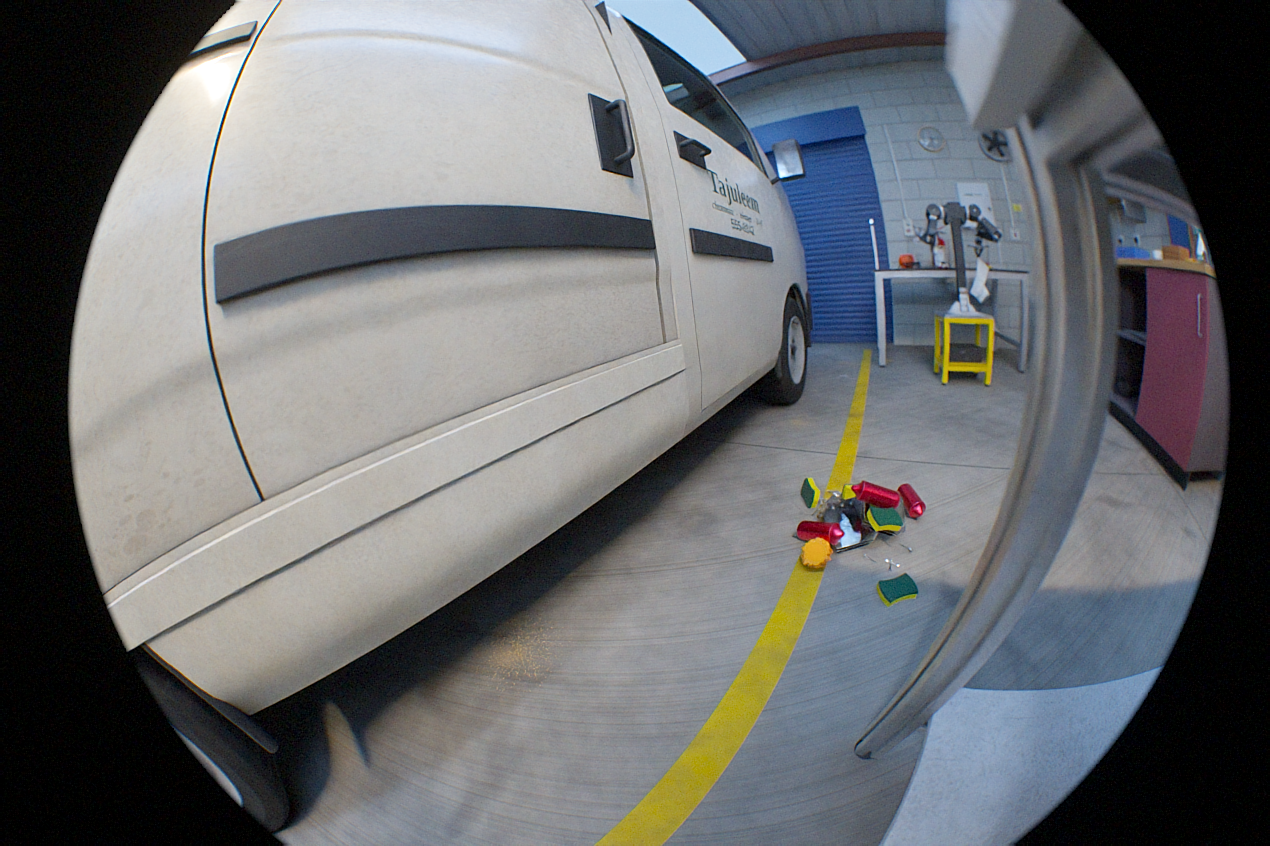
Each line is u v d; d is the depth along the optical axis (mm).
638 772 341
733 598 720
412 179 307
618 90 576
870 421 1489
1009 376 1593
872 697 377
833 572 716
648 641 638
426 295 360
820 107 2501
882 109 2122
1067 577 330
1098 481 481
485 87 346
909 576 591
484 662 587
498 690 514
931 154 2047
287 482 236
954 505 777
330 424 282
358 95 205
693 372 888
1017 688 212
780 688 464
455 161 346
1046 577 379
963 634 161
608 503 1238
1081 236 66
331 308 266
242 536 173
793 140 1269
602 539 1031
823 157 2874
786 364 1659
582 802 280
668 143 733
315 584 242
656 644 627
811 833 165
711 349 962
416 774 268
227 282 148
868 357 2698
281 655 172
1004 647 312
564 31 448
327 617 245
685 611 708
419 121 288
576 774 337
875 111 2179
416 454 364
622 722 447
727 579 785
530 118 423
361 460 310
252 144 119
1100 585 225
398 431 353
